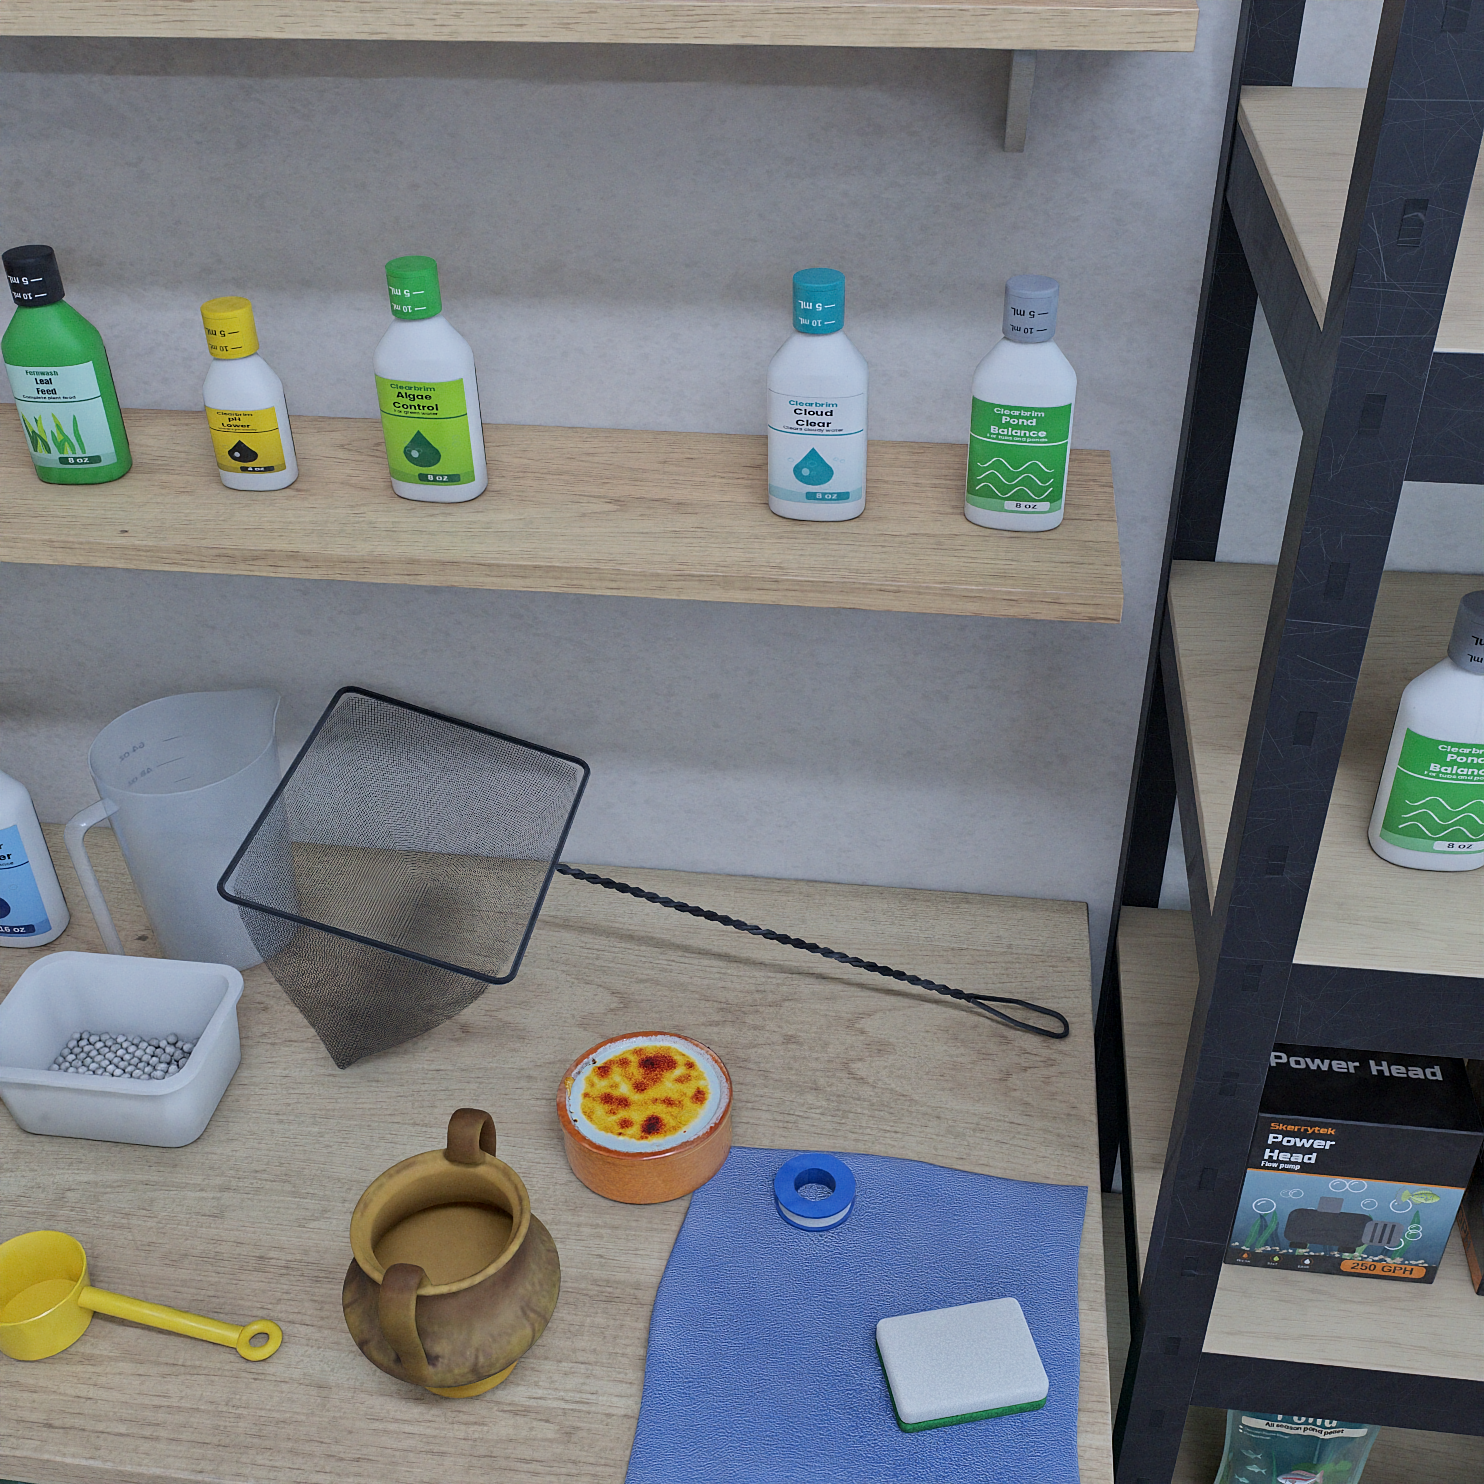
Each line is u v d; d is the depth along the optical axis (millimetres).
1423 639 1068
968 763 1292
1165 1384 1024
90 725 1392
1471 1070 1070
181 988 1196
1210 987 842
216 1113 1173
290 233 1119
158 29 851
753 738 1306
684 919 1338
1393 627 1081
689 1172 1093
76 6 850
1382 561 689
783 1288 1042
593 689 1300
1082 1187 1102
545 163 1068
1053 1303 1029
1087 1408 973
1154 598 1187
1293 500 710
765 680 1273
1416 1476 1304
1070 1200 1095
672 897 1361
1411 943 830
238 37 848
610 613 1258
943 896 1356
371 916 1347
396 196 1094
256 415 1058
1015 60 831
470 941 1247
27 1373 1002
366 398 1182
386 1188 960
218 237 1127
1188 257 1046
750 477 1097
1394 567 1148
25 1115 1141
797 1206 1075
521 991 1272
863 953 1301
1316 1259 1040
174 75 1068
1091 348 1089
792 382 992
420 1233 1017
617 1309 1034
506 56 1033
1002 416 985
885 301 1090
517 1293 938
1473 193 799
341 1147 1146
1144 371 1093
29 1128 1151
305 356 1170
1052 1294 1035
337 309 1146
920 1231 1077
